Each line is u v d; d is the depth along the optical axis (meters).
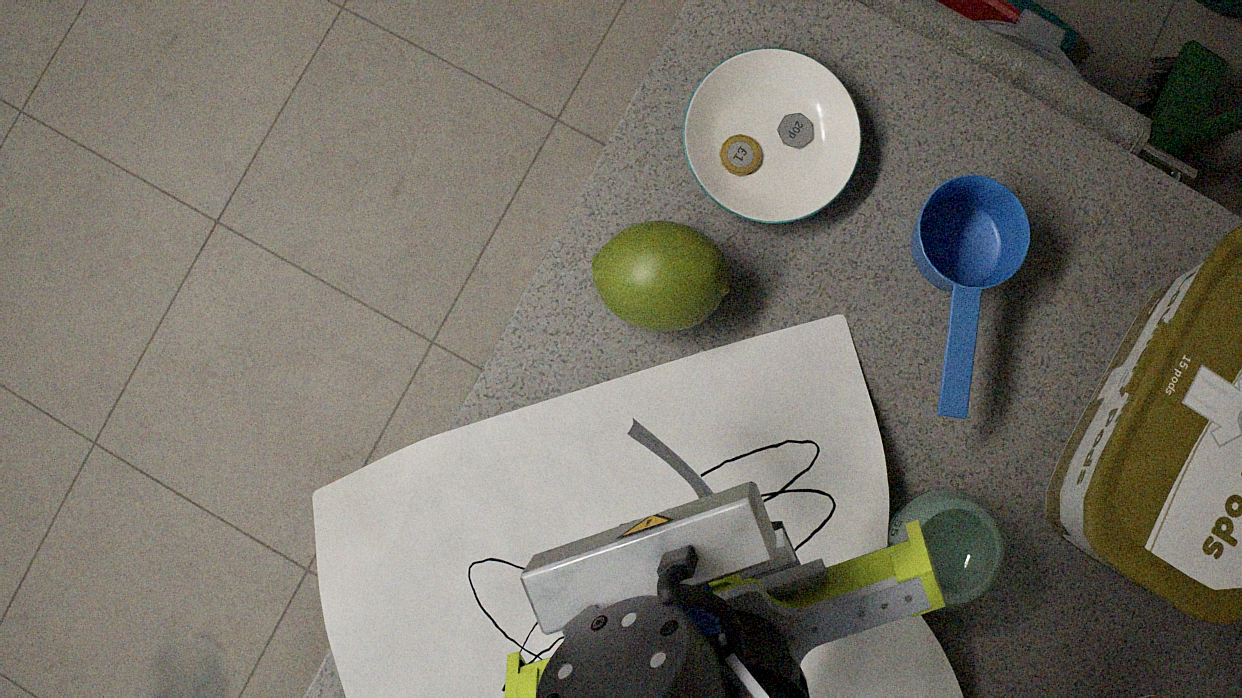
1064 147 0.837
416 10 1.791
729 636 0.555
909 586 0.587
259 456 1.728
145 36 1.791
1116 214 0.833
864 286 0.829
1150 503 0.697
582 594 0.537
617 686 0.489
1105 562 0.776
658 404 0.820
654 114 0.841
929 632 0.780
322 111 1.777
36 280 1.755
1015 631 0.805
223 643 1.703
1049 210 0.833
